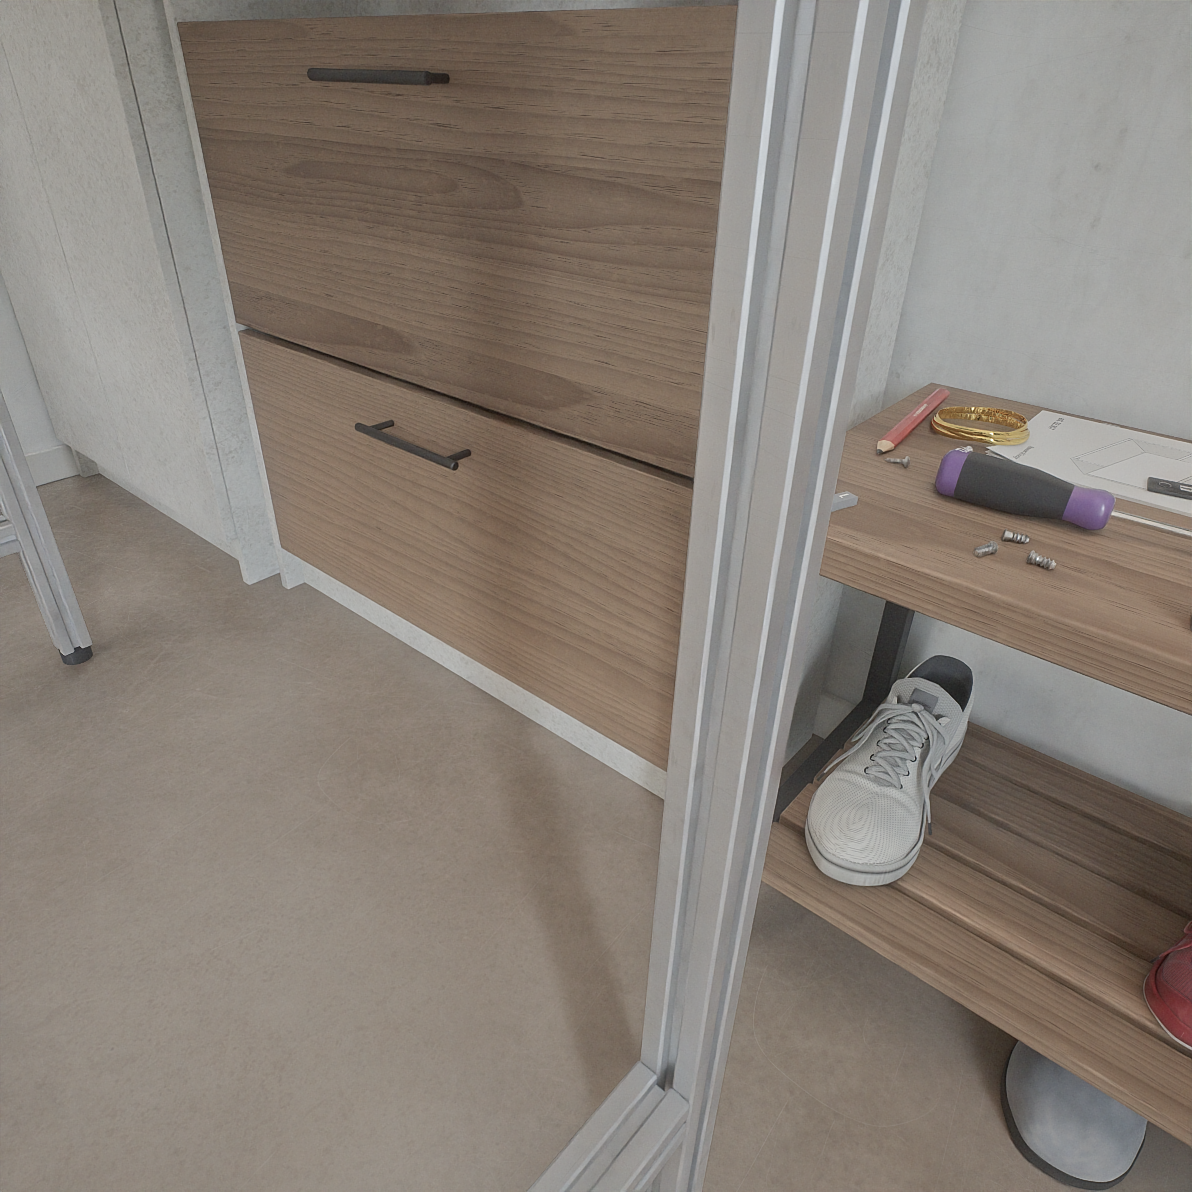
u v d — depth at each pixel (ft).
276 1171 2.049
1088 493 1.680
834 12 0.671
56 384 4.886
